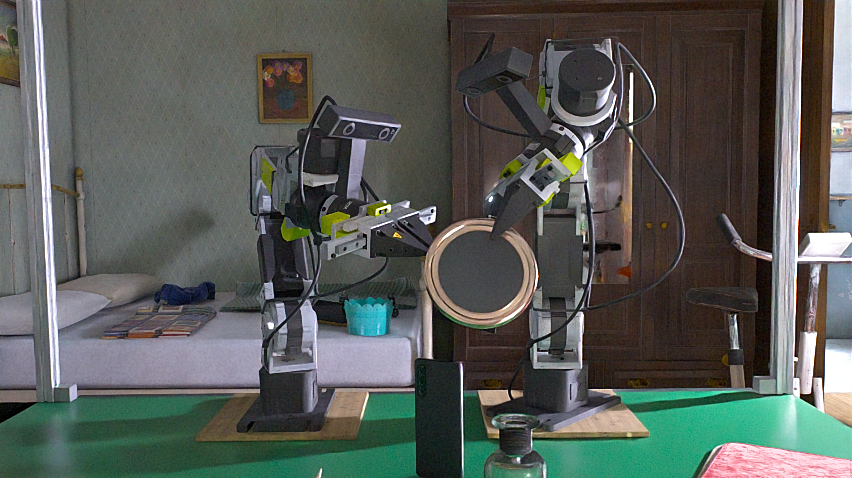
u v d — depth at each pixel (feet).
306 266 4.156
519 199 2.837
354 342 9.607
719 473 3.222
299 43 13.979
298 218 3.317
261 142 14.135
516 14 12.010
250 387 9.751
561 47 3.193
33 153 4.429
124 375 9.688
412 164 14.094
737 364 8.361
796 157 4.383
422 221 3.182
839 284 19.174
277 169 3.567
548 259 3.902
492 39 3.031
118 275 13.078
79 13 14.041
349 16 13.919
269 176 3.796
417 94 13.994
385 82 13.993
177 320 10.743
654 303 12.255
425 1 13.864
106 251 14.366
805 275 11.289
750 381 12.295
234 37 14.002
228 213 14.251
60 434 3.930
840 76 18.794
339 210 3.205
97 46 14.079
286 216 3.342
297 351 3.997
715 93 11.969
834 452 3.530
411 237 3.056
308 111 14.034
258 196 4.218
